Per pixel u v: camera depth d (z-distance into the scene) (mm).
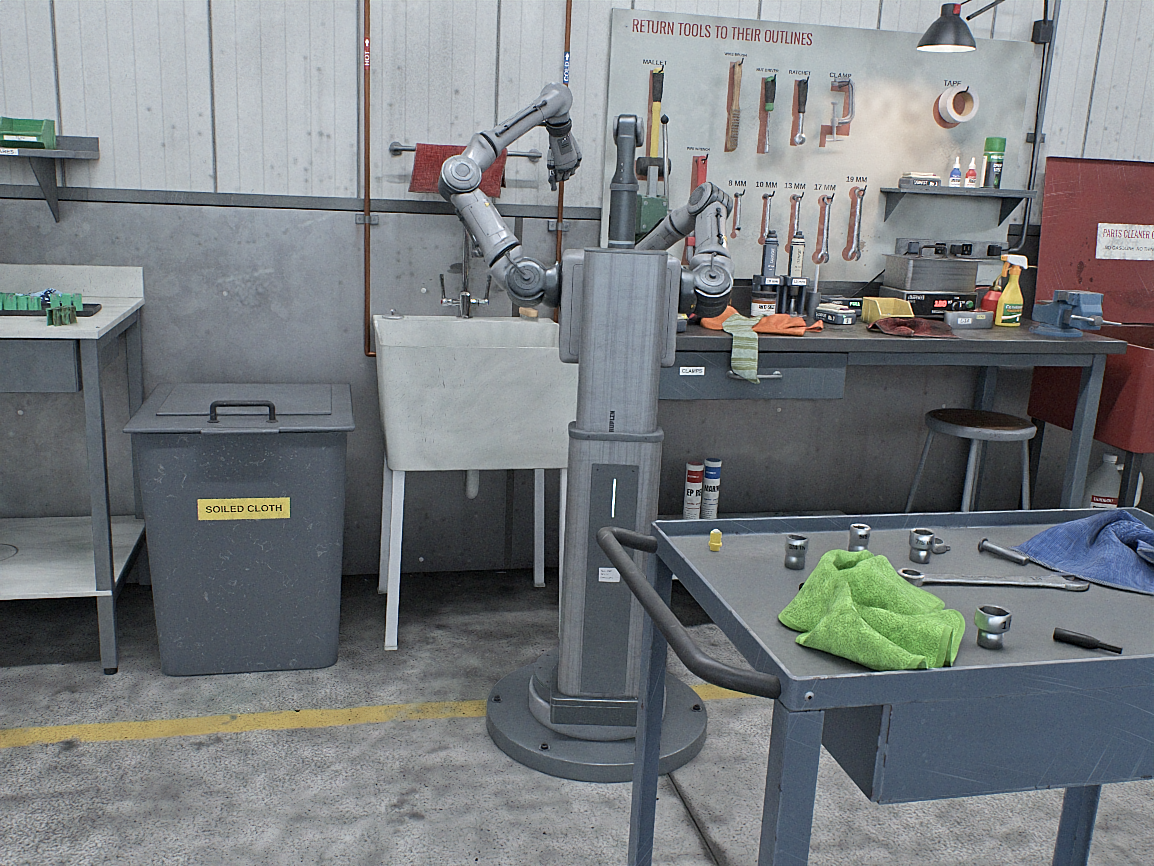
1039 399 3628
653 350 2228
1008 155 3559
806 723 969
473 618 3171
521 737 2425
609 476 2274
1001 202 3595
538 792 2295
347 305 3244
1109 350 3133
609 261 2181
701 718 2548
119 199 3032
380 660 2874
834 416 3695
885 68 3394
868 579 1114
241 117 3051
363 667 2830
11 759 2328
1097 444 3959
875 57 3378
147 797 2213
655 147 3233
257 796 2234
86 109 2960
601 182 3320
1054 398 3553
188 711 2564
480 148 2443
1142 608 1215
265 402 2616
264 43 3016
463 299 3239
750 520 1406
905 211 3529
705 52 3258
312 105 3084
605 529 1310
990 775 1038
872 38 3360
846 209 3482
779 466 3696
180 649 2710
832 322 3220
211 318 3168
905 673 979
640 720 1429
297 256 3177
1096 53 3574
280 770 2333
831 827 2217
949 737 1016
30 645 2868
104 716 2523
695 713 2571
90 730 2459
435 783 2311
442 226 3248
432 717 2588
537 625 3143
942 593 1233
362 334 3275
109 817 2140
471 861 2055
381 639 3002
